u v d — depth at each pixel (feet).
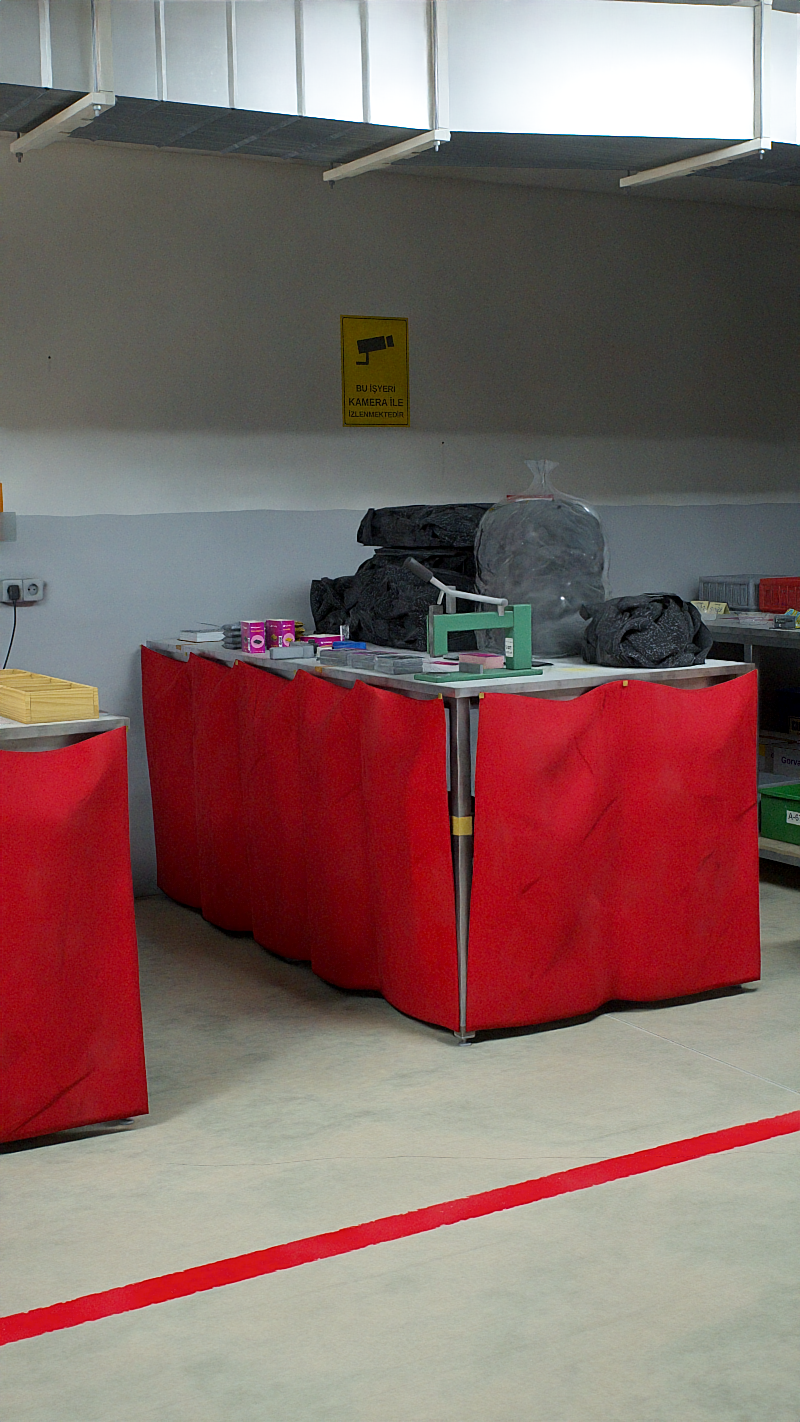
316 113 12.568
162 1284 10.213
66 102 11.971
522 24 13.137
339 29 12.596
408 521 18.287
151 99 11.932
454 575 17.739
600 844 14.982
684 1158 12.013
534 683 14.526
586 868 14.854
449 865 14.422
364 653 16.000
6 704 12.652
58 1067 12.369
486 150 13.868
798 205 24.194
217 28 12.117
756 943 15.937
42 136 12.501
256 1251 10.642
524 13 13.131
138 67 11.854
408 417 21.730
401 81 12.897
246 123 12.731
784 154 14.262
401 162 14.285
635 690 14.986
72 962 12.313
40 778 12.150
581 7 13.219
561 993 14.885
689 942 15.495
